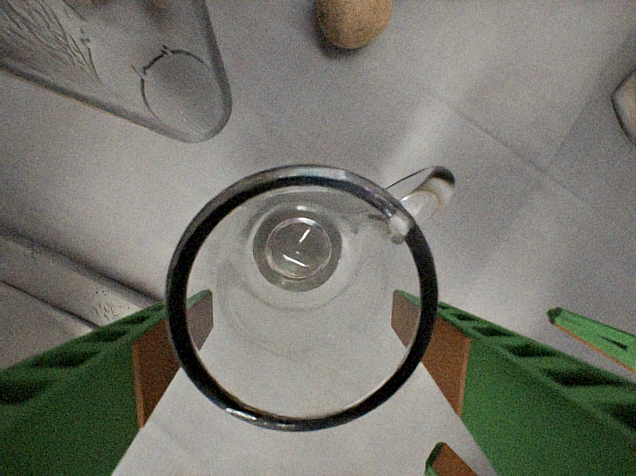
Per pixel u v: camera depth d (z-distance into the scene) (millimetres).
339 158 195
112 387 52
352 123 194
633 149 217
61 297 171
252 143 188
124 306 176
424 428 223
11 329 143
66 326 168
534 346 59
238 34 181
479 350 61
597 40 205
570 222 218
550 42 202
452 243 210
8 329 142
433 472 86
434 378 78
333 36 165
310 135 192
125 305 176
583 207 218
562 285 223
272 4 181
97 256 186
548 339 227
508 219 213
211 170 187
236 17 179
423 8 191
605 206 220
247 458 211
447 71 197
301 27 184
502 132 205
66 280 171
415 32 192
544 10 199
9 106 172
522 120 206
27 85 171
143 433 201
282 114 188
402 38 191
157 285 191
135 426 60
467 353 65
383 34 190
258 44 182
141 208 185
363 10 153
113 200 183
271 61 184
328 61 188
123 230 186
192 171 186
